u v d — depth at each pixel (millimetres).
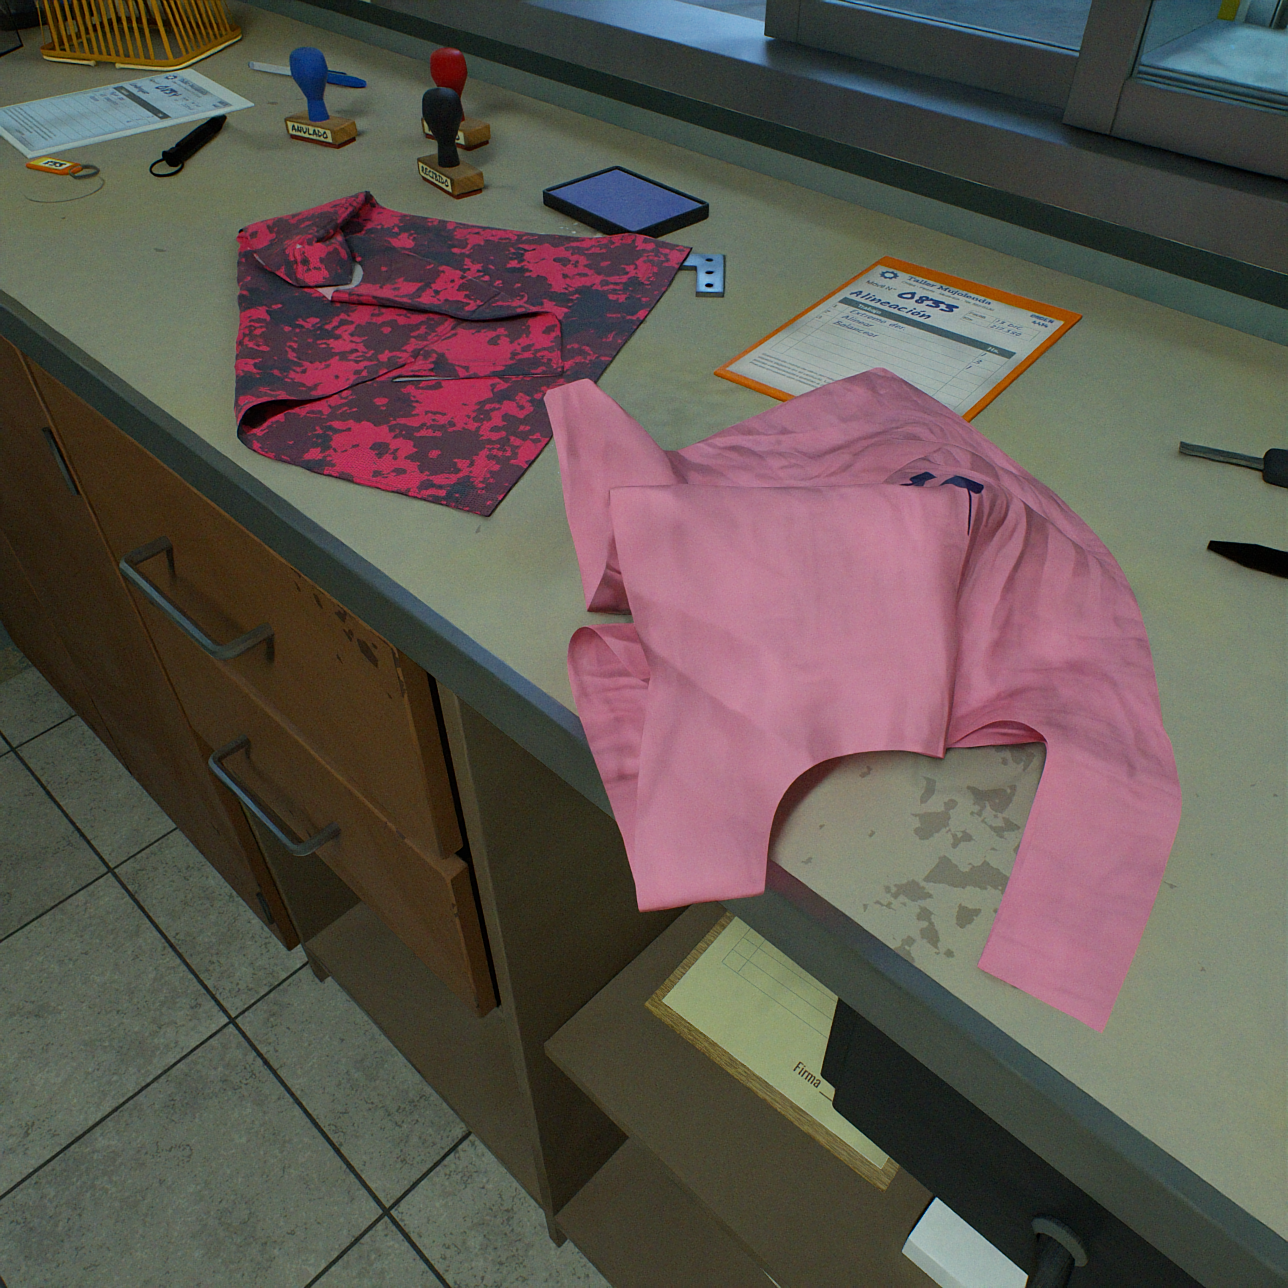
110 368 666
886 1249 760
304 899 1298
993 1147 381
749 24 933
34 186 881
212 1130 1271
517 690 463
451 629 491
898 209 828
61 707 1768
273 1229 1192
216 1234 1189
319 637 620
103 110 1008
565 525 548
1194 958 370
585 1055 863
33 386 794
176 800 1360
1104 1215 353
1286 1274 299
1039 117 756
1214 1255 316
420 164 874
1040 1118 343
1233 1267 312
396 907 823
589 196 834
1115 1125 329
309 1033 1358
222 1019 1372
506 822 667
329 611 585
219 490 602
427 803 636
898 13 815
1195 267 698
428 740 604
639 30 921
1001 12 4859
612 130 973
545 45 1000
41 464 909
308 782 818
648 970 917
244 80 1083
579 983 869
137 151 939
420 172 880
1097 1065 343
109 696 1310
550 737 459
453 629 491
